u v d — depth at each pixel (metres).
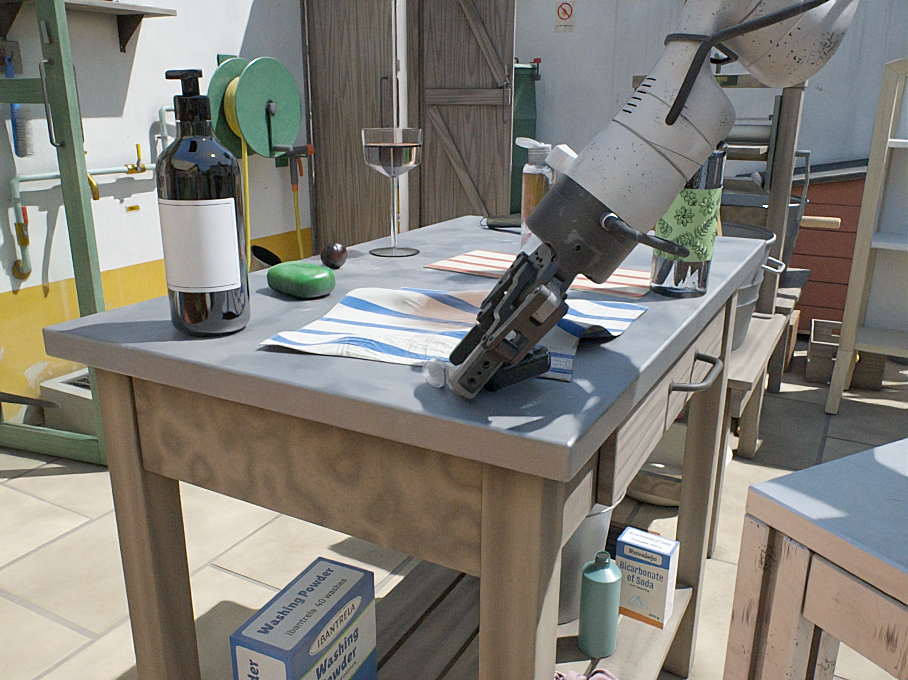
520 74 4.299
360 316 0.797
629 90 4.427
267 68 2.964
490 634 0.621
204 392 0.667
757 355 1.833
